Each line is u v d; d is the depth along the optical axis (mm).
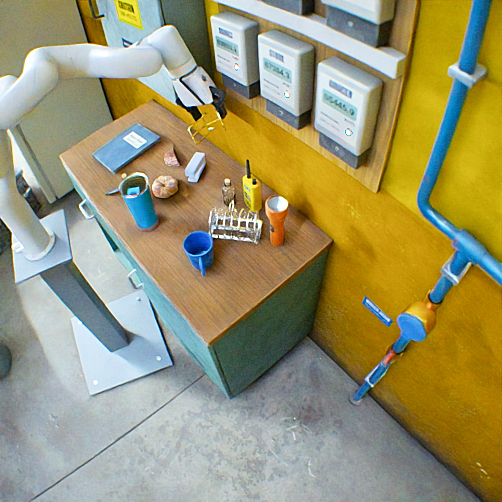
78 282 1369
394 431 1573
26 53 1629
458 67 474
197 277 1146
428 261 888
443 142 584
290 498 1452
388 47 598
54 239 1199
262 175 1306
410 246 915
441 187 727
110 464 1559
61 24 1658
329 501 1428
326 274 1358
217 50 927
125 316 1959
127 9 986
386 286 1100
